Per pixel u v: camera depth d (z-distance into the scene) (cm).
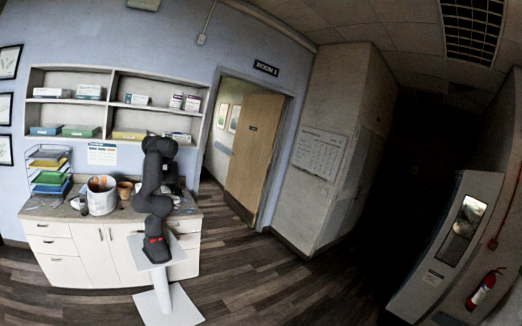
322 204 222.6
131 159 142.5
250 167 297.5
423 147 365.4
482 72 90.0
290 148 265.2
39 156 66.5
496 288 44.9
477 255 76.6
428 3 66.5
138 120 135.8
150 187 81.6
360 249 283.7
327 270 221.7
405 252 282.2
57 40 57.0
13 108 42.5
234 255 219.0
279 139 254.7
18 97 44.5
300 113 254.8
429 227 299.3
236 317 130.2
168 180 119.3
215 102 472.1
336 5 125.6
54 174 86.6
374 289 186.0
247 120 309.1
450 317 74.2
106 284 96.3
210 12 135.4
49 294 49.4
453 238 102.1
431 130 346.6
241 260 213.0
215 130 458.5
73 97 89.0
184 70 146.9
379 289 185.5
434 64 143.4
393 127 431.1
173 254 96.4
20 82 41.5
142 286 126.6
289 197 266.5
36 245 49.8
